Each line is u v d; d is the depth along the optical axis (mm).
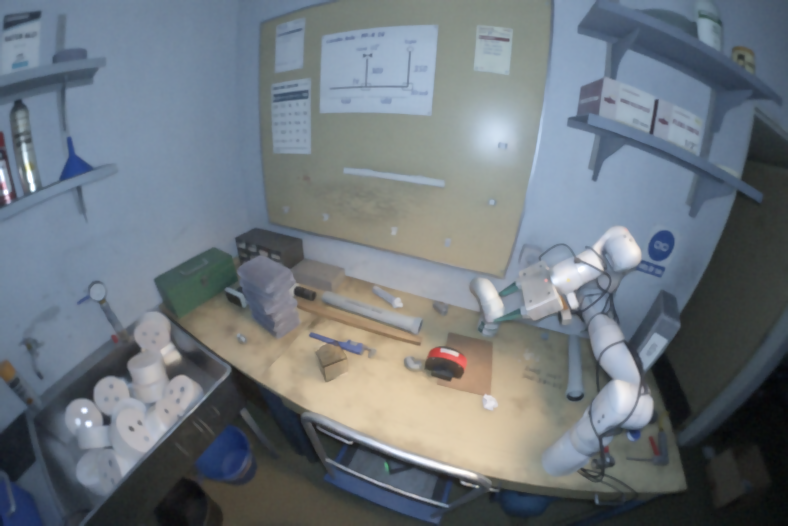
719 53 179
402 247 989
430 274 1050
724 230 917
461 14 545
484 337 903
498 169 733
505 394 686
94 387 539
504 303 978
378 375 747
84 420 427
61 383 425
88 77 366
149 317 727
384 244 1013
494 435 572
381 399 673
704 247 529
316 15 675
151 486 380
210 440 616
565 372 742
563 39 499
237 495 848
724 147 367
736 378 611
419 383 727
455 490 986
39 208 357
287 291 818
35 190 295
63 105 312
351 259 1172
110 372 615
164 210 853
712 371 818
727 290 844
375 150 854
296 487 954
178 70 686
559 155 673
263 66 838
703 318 1039
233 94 987
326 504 901
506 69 583
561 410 616
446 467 418
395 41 650
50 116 307
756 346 512
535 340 886
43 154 327
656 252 637
